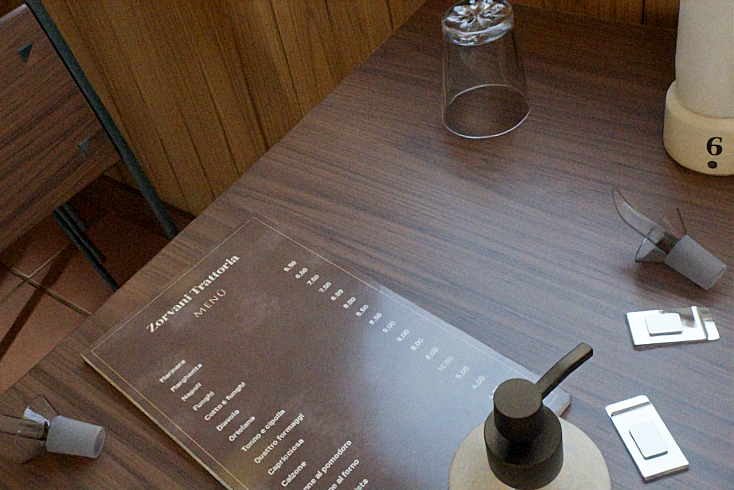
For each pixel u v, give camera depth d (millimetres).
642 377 539
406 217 685
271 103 1360
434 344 579
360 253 667
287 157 773
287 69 1280
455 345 575
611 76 755
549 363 559
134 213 1965
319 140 780
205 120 1527
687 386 528
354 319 609
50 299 1884
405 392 556
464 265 635
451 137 744
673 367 539
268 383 585
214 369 604
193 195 1747
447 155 728
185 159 1670
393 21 1076
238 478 538
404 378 564
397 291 631
